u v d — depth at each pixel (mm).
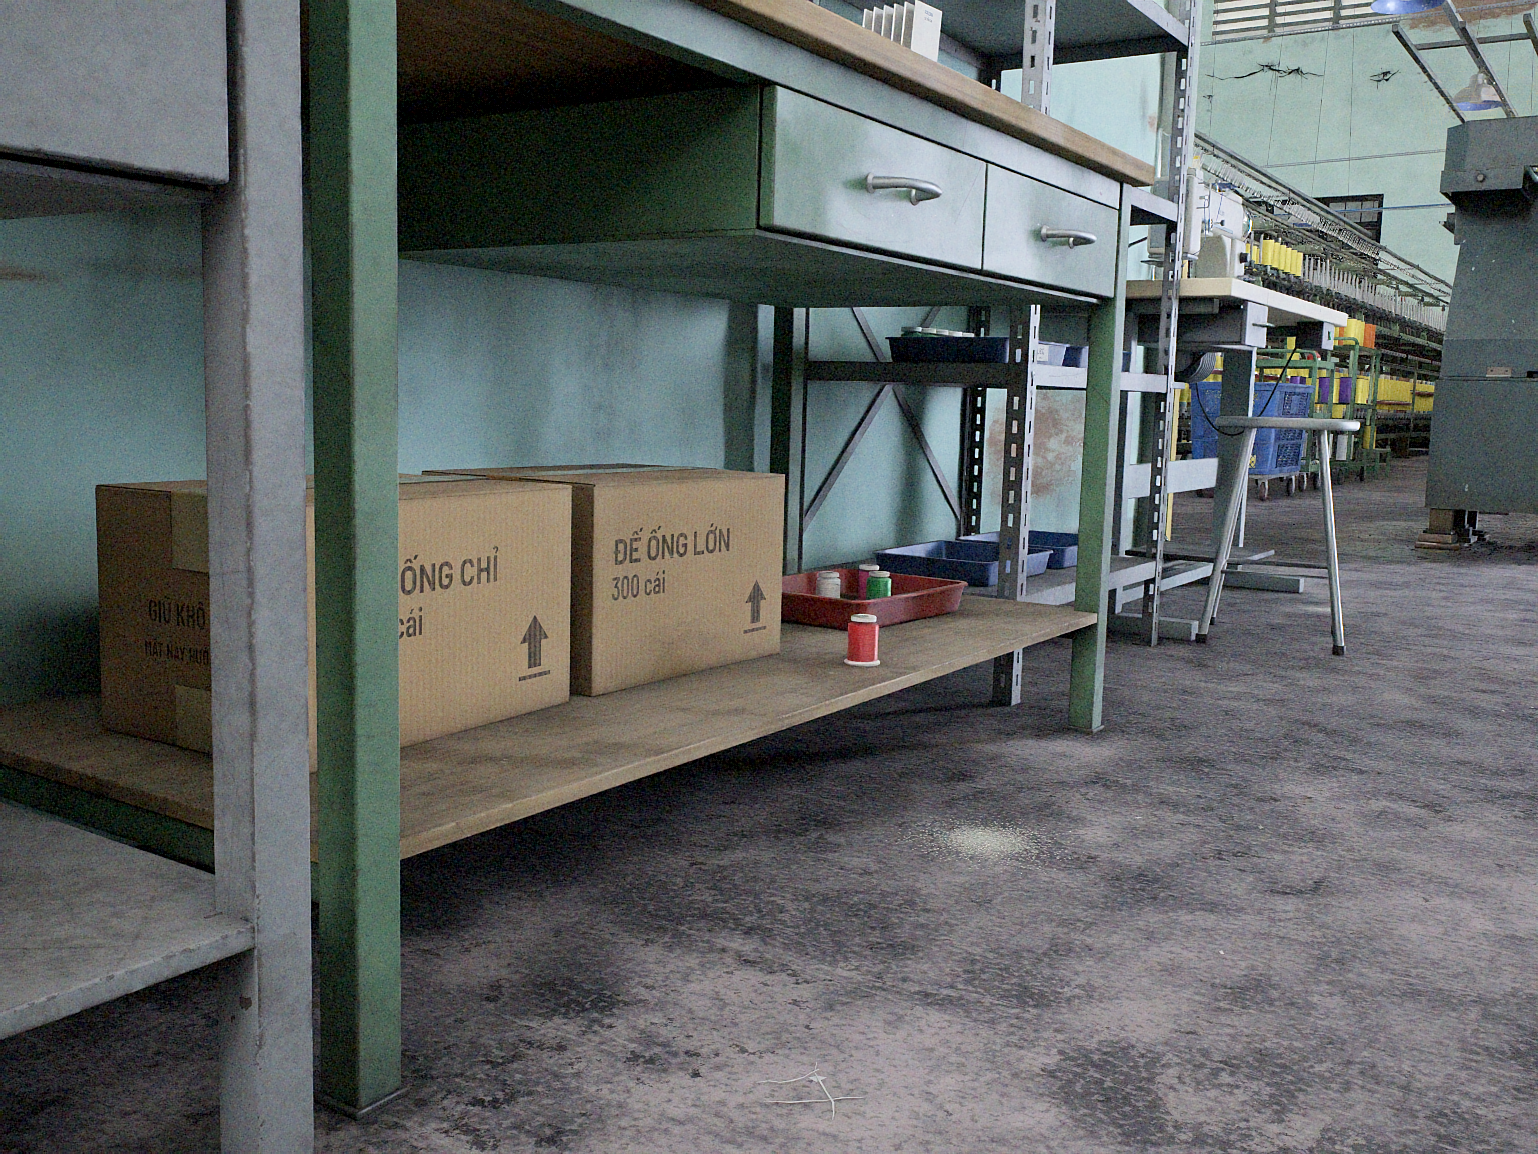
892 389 2809
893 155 1455
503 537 1295
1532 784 1898
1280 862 1542
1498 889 1473
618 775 1161
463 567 1252
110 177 713
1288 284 10000
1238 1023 1135
